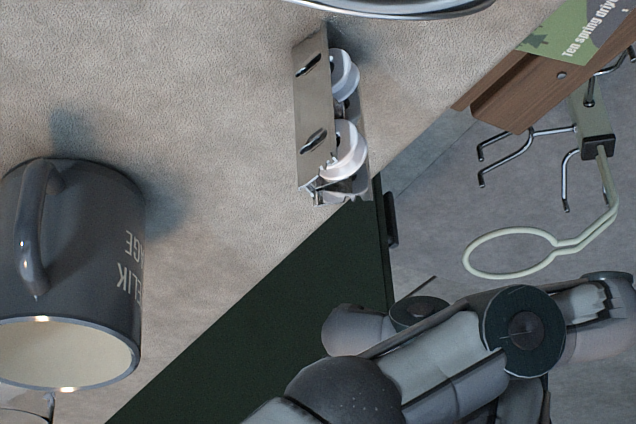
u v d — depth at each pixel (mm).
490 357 154
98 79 407
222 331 1110
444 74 416
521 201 2121
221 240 523
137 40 388
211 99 422
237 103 425
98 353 465
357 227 1340
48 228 422
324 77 362
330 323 207
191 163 461
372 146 458
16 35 382
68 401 701
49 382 457
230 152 456
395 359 153
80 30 382
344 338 203
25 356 458
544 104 1160
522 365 156
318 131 357
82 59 396
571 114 1525
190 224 507
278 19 383
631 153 1988
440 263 2337
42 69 400
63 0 368
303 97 375
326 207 500
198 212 498
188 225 508
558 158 1989
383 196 1491
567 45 1068
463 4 275
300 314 1192
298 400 146
